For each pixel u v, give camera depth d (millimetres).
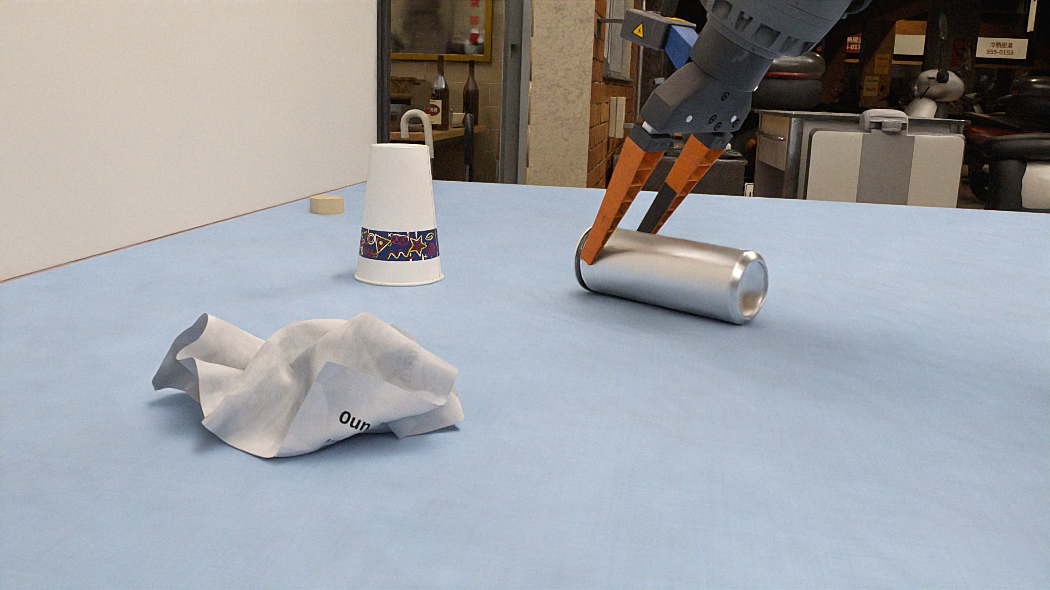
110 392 514
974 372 609
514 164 2330
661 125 679
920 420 514
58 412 480
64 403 494
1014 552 364
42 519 364
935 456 462
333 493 398
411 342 452
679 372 588
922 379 590
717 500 404
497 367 586
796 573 344
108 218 917
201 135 1083
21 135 785
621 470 433
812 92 4316
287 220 1166
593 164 2417
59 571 326
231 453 436
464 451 449
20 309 686
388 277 808
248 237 1032
